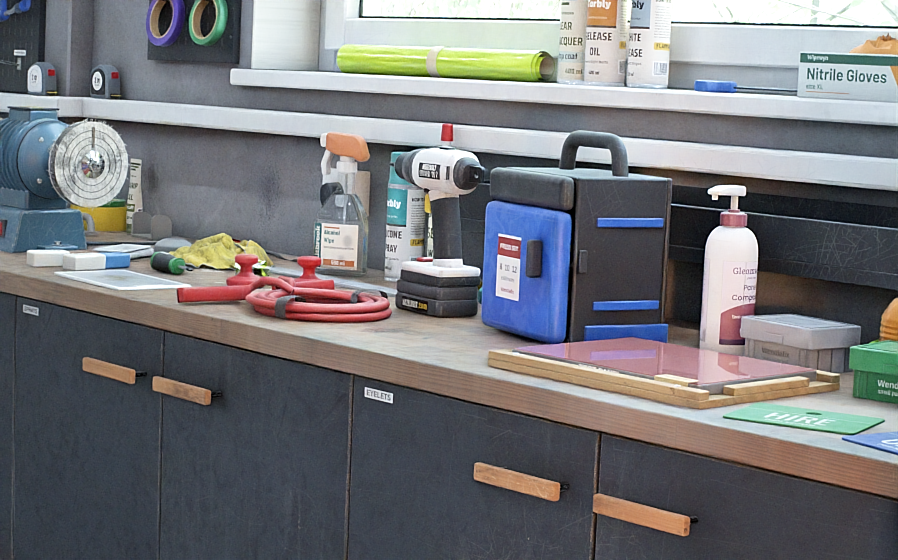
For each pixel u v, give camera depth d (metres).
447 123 3.139
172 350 2.791
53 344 3.044
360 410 2.475
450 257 2.796
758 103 2.719
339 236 3.255
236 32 3.677
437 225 2.805
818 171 2.613
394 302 2.938
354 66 3.471
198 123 3.700
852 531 1.905
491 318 2.647
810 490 1.943
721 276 2.501
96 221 3.895
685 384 2.142
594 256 2.525
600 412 2.137
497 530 2.291
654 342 2.451
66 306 2.982
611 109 2.972
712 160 2.752
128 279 3.048
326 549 2.539
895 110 2.546
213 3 3.716
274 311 2.700
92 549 2.981
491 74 3.235
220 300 2.821
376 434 2.452
